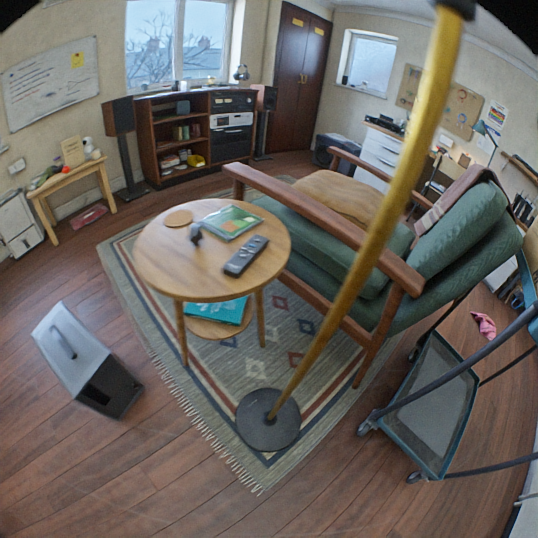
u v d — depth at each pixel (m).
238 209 0.660
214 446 0.753
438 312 1.225
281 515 0.619
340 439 0.796
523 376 0.961
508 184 1.115
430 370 0.798
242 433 0.773
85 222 1.460
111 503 0.558
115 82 0.998
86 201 1.627
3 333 0.859
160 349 0.951
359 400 0.892
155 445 0.728
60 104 0.812
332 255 0.741
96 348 0.588
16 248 1.142
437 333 0.883
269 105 1.805
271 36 1.240
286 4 0.829
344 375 0.950
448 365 0.814
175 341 0.980
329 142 2.065
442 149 1.428
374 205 0.708
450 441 0.616
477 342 1.115
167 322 1.030
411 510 0.592
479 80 0.636
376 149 1.723
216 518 0.597
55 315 0.632
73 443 0.658
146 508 0.579
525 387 0.905
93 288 1.113
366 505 0.632
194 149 1.874
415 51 0.905
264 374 0.932
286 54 1.441
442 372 0.793
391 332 0.682
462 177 0.492
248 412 0.817
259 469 0.716
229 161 1.973
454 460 0.701
